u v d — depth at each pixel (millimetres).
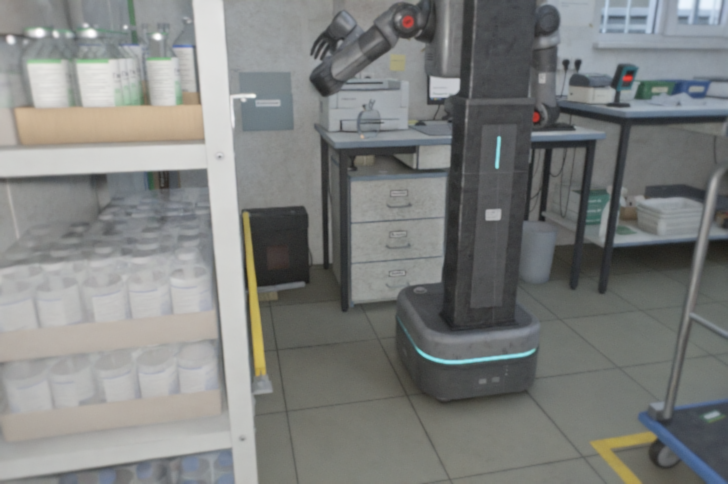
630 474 1549
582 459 1606
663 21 3232
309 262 3040
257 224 2647
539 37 1774
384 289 2536
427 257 2539
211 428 863
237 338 812
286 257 2901
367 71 2803
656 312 2506
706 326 1359
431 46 1724
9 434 828
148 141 744
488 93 1605
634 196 3116
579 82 2757
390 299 2617
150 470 1079
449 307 1833
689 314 1411
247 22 2613
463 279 1759
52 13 1375
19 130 709
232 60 2649
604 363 2098
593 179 3278
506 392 1852
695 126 2712
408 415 1797
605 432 1720
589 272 2952
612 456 1618
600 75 2761
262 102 2689
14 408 827
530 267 2781
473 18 1535
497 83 1601
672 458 1549
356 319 2433
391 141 2280
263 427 1738
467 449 1645
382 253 2479
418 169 2470
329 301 2605
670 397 1491
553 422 1765
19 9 758
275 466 1576
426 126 2640
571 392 1920
